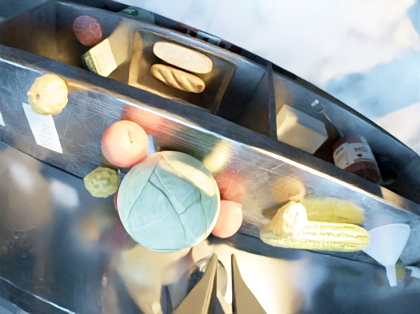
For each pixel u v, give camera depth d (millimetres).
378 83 218
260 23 200
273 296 489
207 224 323
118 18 589
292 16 190
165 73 681
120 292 390
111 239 451
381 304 553
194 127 339
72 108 345
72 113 354
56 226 418
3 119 398
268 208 466
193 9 199
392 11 160
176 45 615
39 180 461
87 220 455
